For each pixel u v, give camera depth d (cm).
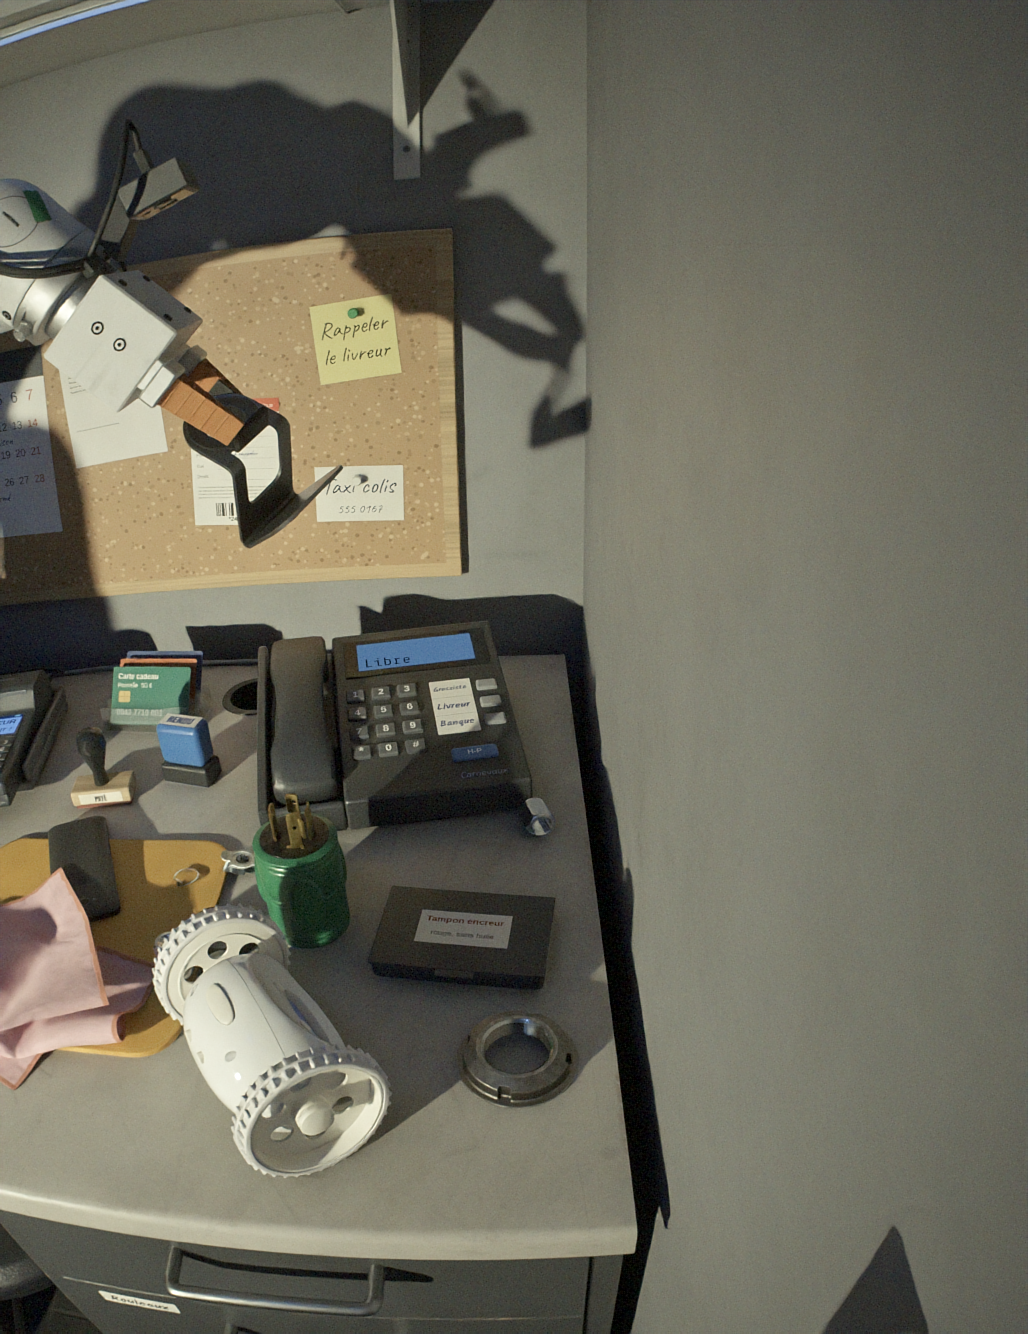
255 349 79.0
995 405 12.9
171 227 72.8
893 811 18.3
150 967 57.5
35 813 72.6
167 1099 49.3
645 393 49.0
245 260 74.3
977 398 13.5
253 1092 41.3
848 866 21.1
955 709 15.4
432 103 68.7
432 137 70.5
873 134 15.5
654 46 37.0
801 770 24.7
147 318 45.7
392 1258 43.9
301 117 68.4
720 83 26.5
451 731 75.3
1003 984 13.4
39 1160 44.3
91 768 72.2
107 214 42.7
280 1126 45.2
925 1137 15.8
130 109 65.6
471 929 60.5
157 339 46.5
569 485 89.2
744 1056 30.8
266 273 75.2
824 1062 22.3
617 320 58.9
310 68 65.8
